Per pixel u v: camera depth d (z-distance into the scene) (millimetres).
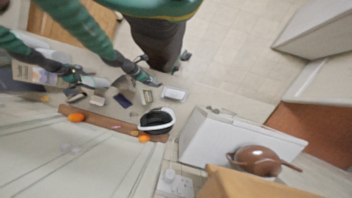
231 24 1342
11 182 278
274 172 316
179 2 305
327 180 632
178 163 539
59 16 167
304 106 1521
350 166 1692
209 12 1325
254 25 1331
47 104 745
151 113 525
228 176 191
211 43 1402
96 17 1057
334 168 1325
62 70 397
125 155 504
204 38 1393
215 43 1400
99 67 667
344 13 759
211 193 183
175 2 305
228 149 438
